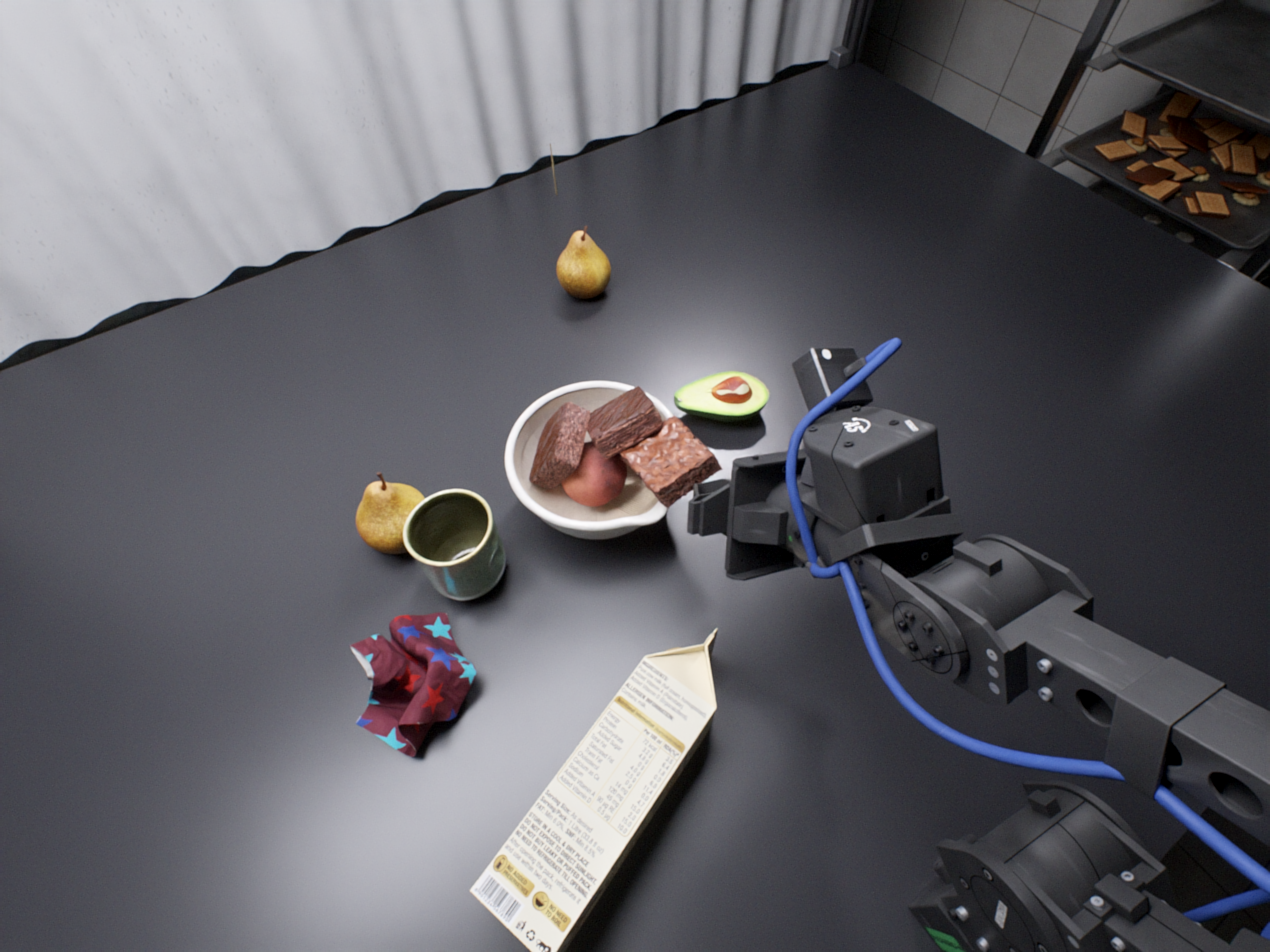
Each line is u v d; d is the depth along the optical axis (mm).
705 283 938
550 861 479
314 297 924
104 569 690
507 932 514
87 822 558
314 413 807
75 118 726
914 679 624
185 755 587
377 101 897
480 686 621
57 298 843
